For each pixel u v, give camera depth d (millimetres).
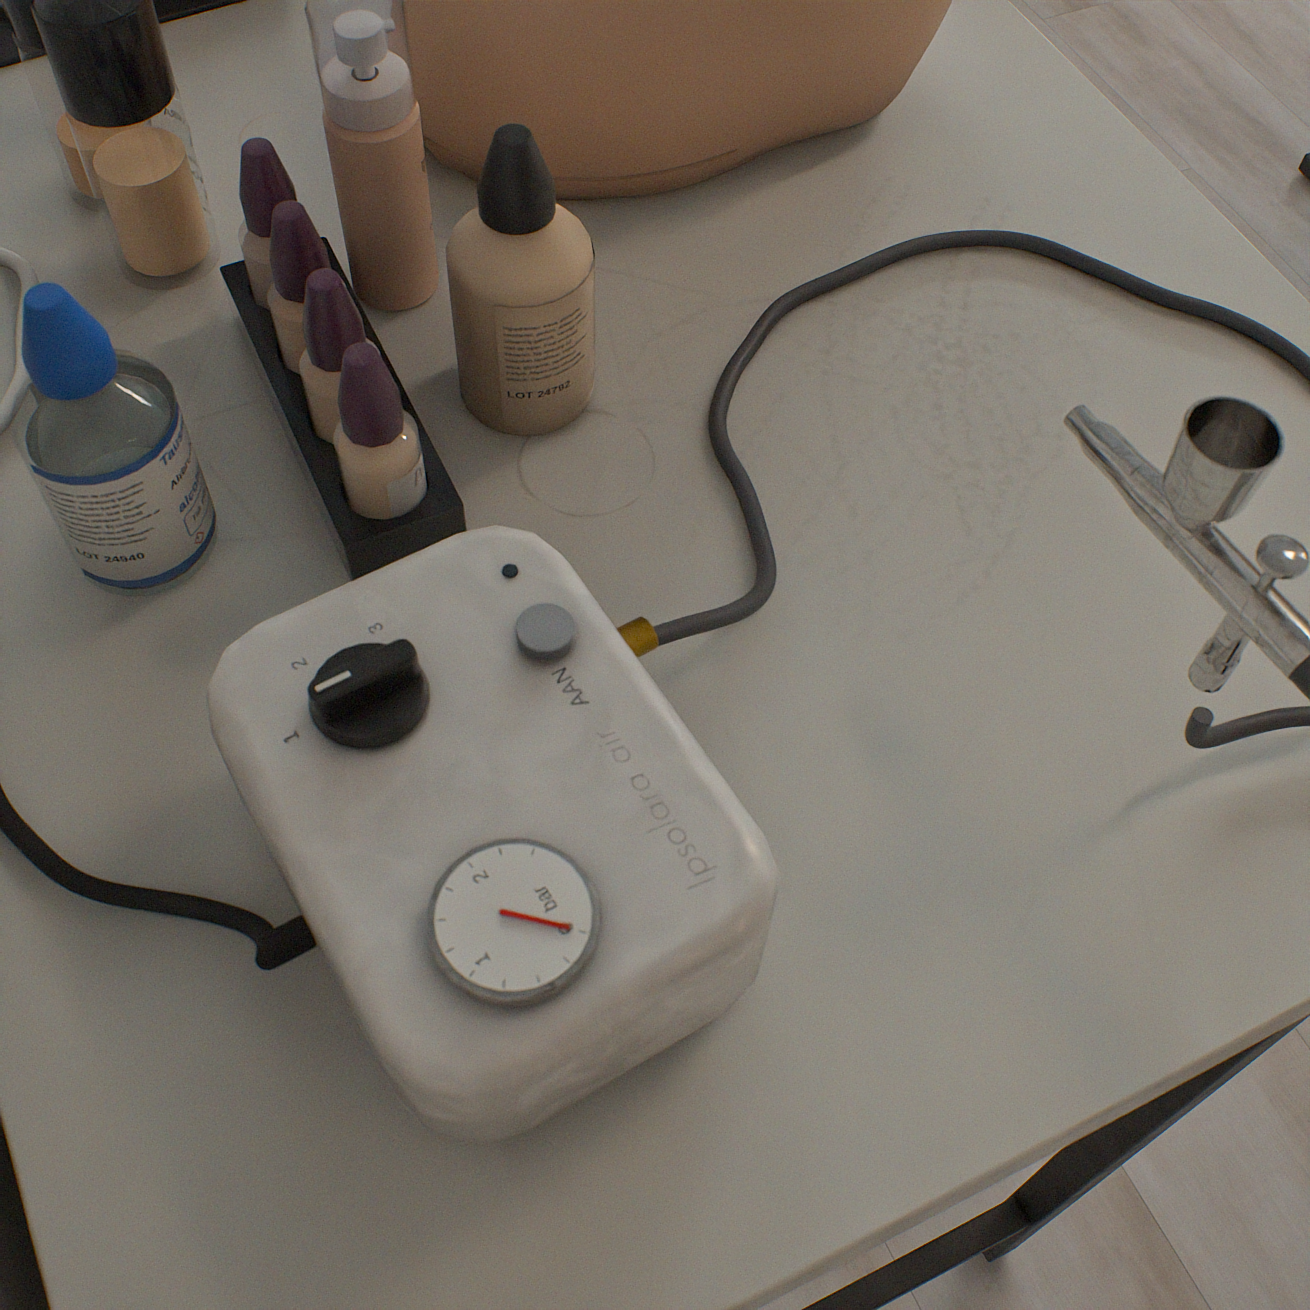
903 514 459
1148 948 383
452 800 335
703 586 441
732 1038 366
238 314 470
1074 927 386
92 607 429
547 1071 311
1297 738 420
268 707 346
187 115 551
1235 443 350
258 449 464
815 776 407
